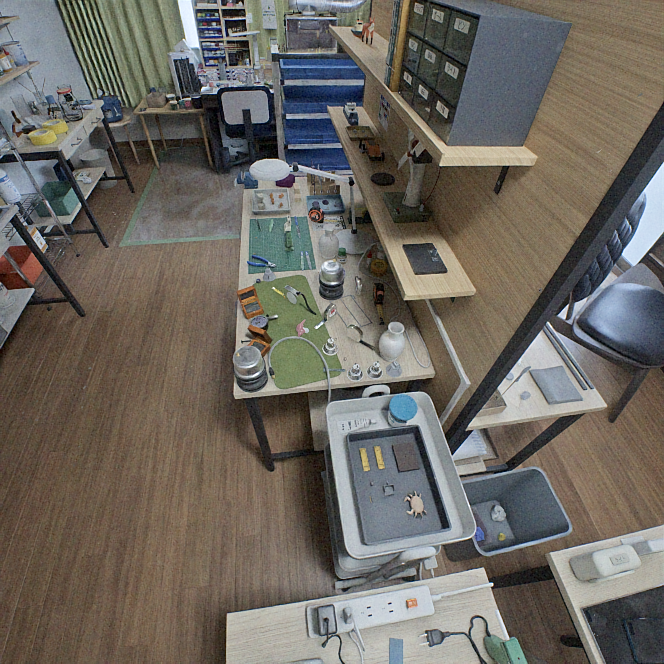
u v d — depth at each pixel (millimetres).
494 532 1386
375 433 927
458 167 798
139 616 1167
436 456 924
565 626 1185
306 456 1574
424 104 678
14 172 2214
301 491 1474
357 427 955
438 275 803
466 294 779
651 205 2308
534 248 577
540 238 561
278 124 2268
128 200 2976
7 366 1819
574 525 1411
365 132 1368
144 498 1426
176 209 2898
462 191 791
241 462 1544
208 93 2818
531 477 1250
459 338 873
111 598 1196
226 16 2848
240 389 973
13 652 1073
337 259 1342
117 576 1241
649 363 1463
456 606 665
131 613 1171
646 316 1661
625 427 1716
